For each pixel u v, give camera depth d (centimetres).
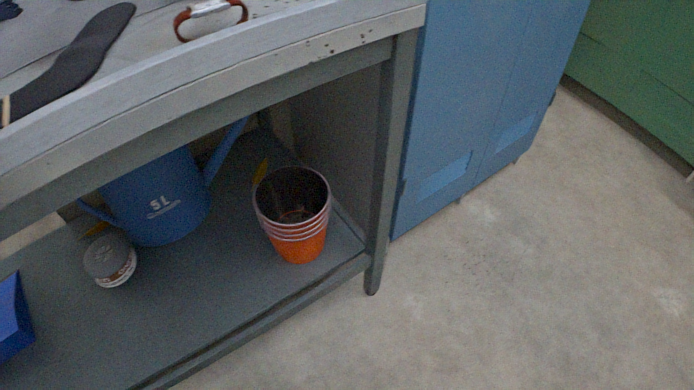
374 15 37.2
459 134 81.2
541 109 102.7
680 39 101.9
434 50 57.3
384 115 52.8
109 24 37.8
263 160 97.5
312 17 33.2
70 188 30.2
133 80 26.9
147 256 80.1
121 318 70.7
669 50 107.2
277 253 81.2
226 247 82.0
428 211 99.1
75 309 71.2
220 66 31.0
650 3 104.7
